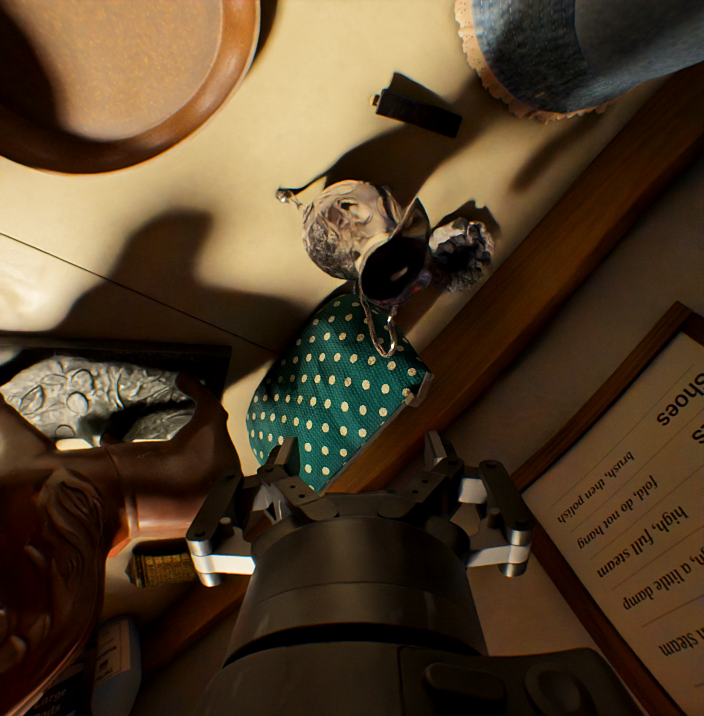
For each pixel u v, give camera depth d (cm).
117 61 17.6
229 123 22.5
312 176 27.2
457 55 24.4
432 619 8.5
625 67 21.4
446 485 18.1
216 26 18.1
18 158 16.9
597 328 34.2
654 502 25.9
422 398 28.3
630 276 33.0
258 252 29.5
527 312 36.6
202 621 54.4
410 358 29.0
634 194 31.6
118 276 25.9
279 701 6.1
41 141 17.9
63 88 17.4
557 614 28.4
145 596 56.1
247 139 23.7
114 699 49.6
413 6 21.4
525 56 23.3
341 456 30.9
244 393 37.7
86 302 25.8
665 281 30.5
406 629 8.1
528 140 31.4
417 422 41.2
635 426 28.8
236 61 18.7
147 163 19.7
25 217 20.6
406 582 9.5
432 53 23.7
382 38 22.0
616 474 28.7
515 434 36.9
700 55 20.3
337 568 9.9
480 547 14.7
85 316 26.4
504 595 32.1
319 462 31.4
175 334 30.9
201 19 17.8
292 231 29.5
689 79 31.4
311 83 22.6
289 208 28.2
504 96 27.4
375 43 22.1
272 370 35.6
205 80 19.6
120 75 17.9
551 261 36.2
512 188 34.4
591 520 28.9
